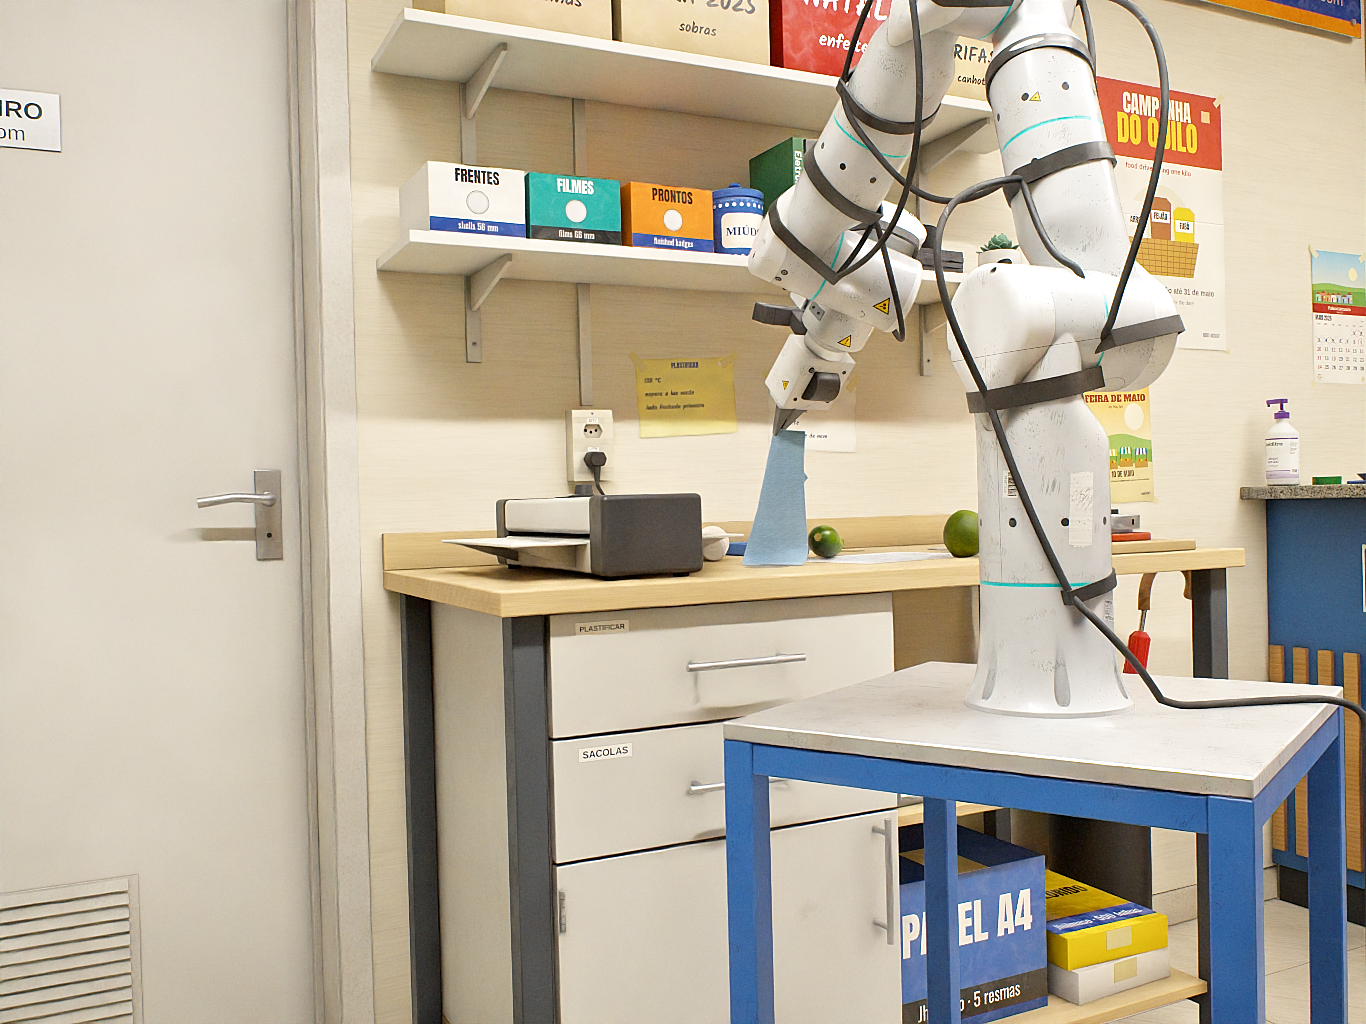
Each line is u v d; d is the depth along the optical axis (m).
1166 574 2.730
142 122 1.930
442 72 1.930
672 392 2.169
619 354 2.124
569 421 2.060
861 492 2.355
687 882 1.506
